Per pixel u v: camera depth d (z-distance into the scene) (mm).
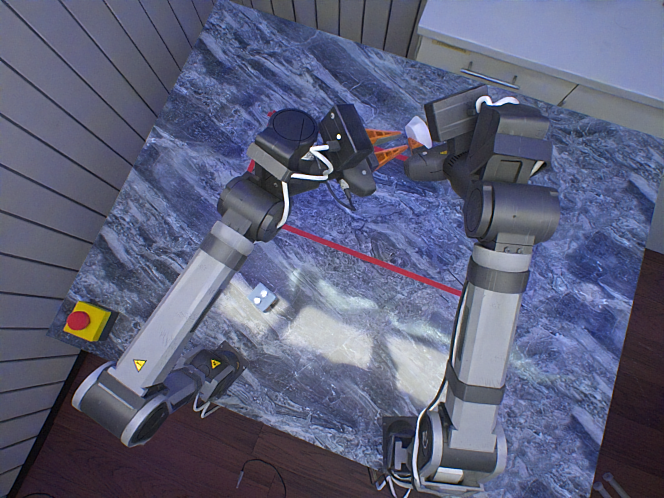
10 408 1396
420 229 910
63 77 1129
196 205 927
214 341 863
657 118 1029
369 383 843
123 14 1253
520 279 369
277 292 884
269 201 453
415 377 845
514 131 368
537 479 803
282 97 982
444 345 857
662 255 1789
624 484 1603
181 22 1534
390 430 791
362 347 858
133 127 1483
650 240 1629
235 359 825
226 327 869
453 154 482
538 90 1083
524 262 363
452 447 421
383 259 897
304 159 457
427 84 986
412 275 889
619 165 938
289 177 428
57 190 1248
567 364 847
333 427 826
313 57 1004
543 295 877
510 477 804
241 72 997
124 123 1428
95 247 908
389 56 1002
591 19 1001
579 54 981
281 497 1603
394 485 1608
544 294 878
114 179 1482
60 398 1652
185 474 1623
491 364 396
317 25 1881
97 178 1397
